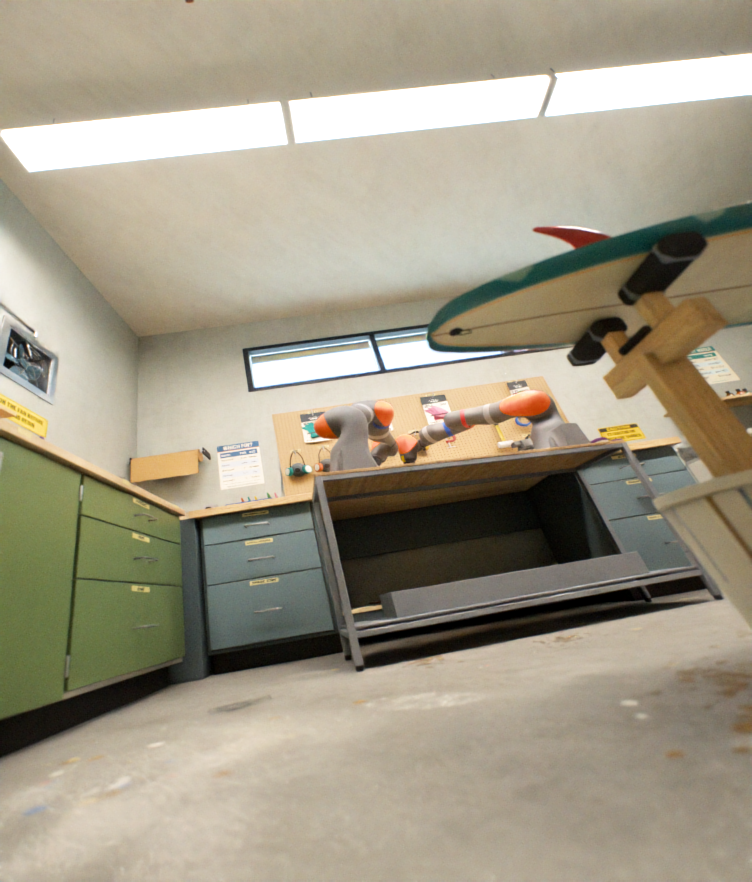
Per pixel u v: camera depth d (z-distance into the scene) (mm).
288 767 573
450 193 2803
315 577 1963
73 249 2749
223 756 669
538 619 1872
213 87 2045
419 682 975
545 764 452
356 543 2671
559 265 826
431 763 506
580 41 2108
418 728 645
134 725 1035
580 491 2188
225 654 1886
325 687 1110
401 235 3065
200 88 2041
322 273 3290
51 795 622
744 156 2897
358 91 2159
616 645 1017
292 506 2133
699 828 308
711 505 687
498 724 602
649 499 2109
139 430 3186
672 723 503
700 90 2128
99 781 649
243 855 375
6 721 963
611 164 2791
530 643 1260
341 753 592
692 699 571
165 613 1660
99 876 380
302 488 2903
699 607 1410
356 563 2674
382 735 640
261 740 722
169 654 1614
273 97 2125
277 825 418
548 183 2851
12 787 694
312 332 3622
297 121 1967
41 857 433
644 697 612
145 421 3224
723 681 624
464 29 1988
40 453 1178
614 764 427
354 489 1834
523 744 516
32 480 1112
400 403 3222
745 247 865
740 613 704
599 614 1680
